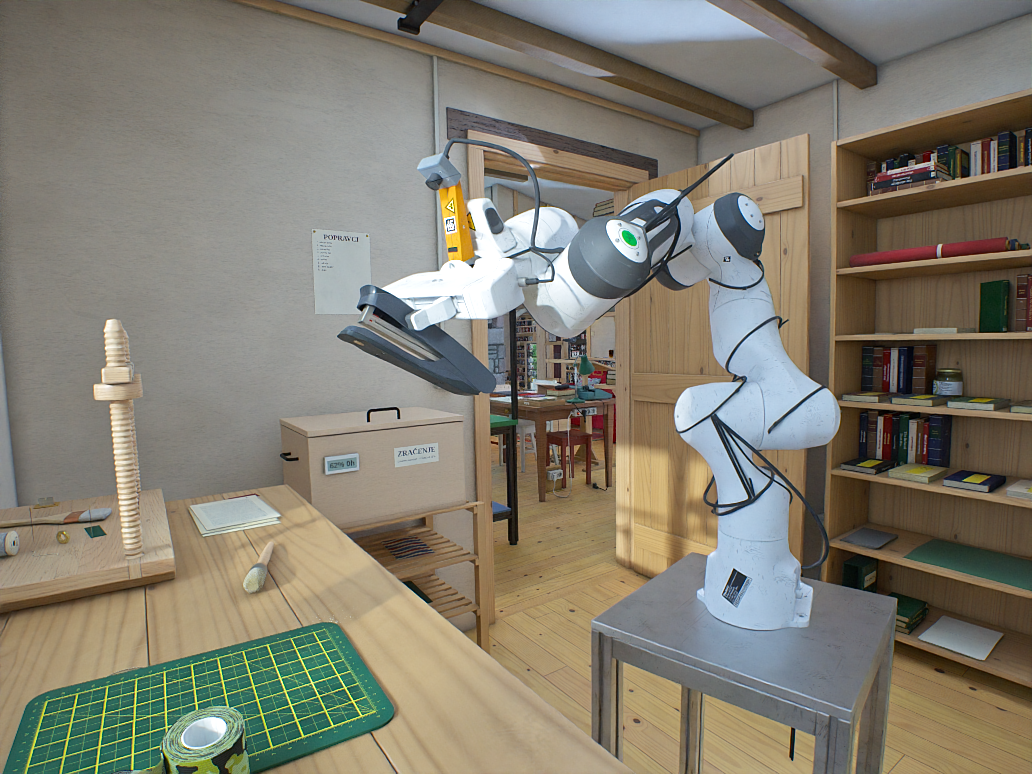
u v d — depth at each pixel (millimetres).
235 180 1781
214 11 1707
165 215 1675
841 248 2173
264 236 1844
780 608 868
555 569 3039
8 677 539
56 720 471
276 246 1868
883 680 938
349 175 1993
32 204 1484
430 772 423
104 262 1593
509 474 3385
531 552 3298
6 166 1444
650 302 2759
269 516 1081
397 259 2119
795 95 2603
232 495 1259
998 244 1738
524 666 2116
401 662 578
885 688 936
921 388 2144
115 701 502
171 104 1662
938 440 2105
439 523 2289
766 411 851
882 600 944
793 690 709
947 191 1880
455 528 2334
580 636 2328
